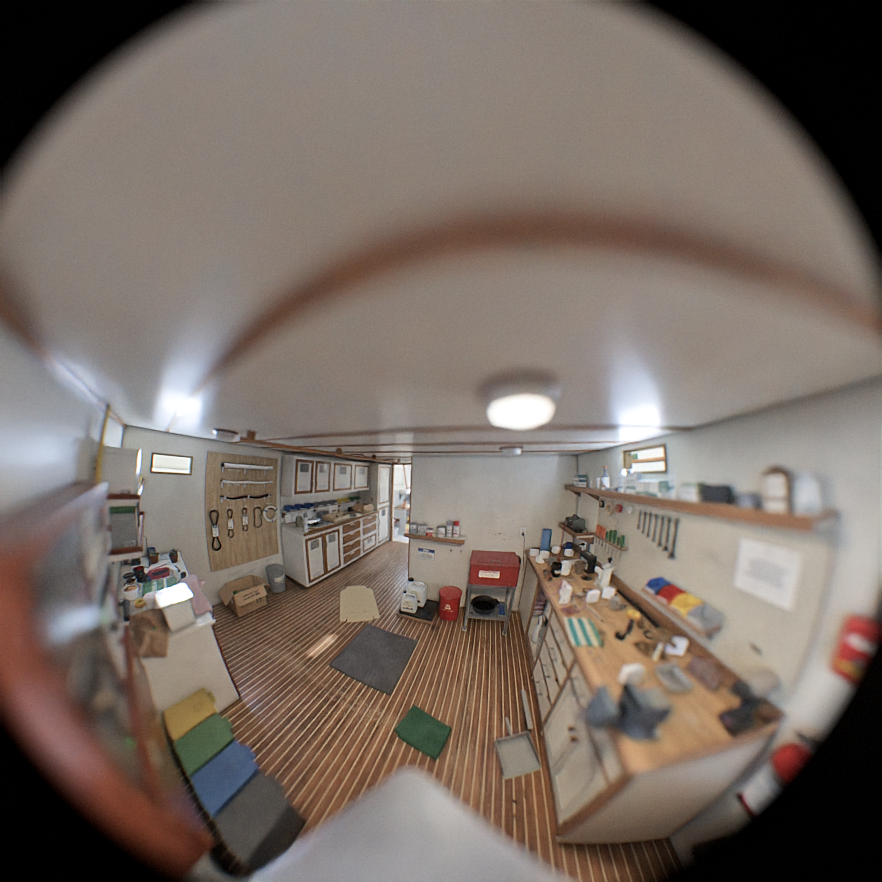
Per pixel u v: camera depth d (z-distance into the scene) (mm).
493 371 338
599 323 161
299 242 98
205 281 98
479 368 333
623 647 364
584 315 158
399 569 2994
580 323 172
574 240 77
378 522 4002
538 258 109
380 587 2378
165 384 270
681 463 485
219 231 61
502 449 1392
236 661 665
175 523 983
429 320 218
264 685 583
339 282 144
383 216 88
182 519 1058
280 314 172
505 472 2050
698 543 316
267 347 244
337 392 461
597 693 199
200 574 1092
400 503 5694
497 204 72
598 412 471
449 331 238
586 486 1548
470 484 2163
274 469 2263
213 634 498
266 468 2033
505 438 1030
